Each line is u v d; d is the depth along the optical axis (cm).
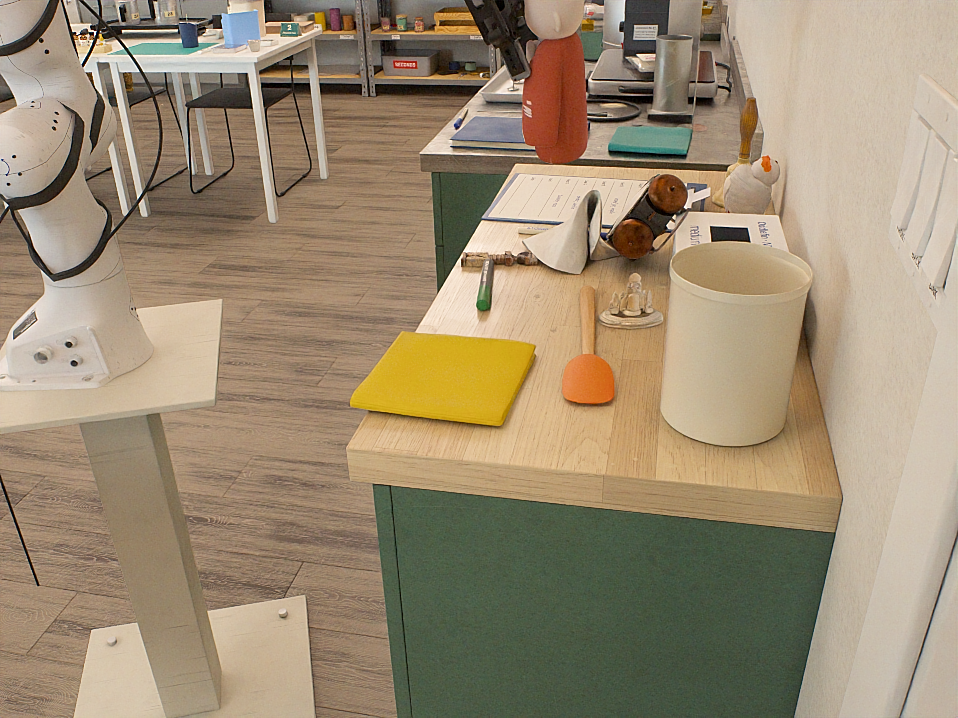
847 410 73.5
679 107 190.3
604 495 77.1
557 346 96.6
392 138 528.2
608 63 224.0
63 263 120.0
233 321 314.8
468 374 89.6
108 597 194.1
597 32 320.5
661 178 108.3
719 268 82.9
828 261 87.1
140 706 166.3
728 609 80.3
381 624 185.5
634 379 89.9
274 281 345.1
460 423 83.6
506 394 86.3
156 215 418.1
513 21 96.5
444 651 90.6
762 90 165.2
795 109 118.5
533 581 83.5
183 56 372.5
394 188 443.4
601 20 320.9
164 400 121.8
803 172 107.6
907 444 55.5
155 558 146.3
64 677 174.3
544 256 115.6
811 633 79.6
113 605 191.9
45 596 194.7
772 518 74.6
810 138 104.0
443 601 87.2
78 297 122.6
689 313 75.3
